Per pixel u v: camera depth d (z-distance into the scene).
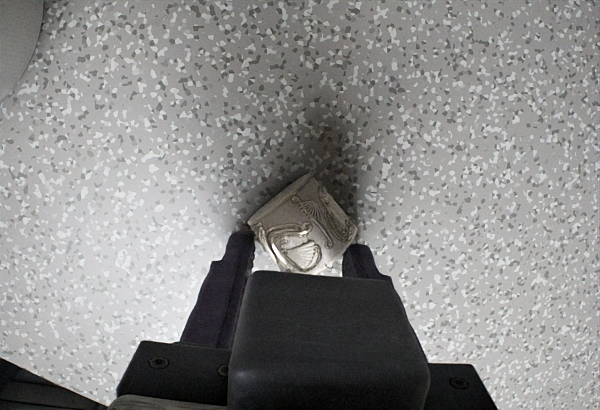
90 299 0.223
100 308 0.224
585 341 0.259
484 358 0.252
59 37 0.194
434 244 0.233
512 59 0.216
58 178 0.208
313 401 0.069
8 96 0.197
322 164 0.219
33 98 0.198
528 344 0.254
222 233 0.222
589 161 0.232
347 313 0.084
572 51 0.218
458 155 0.224
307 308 0.085
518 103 0.221
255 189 0.218
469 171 0.226
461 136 0.222
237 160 0.215
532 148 0.227
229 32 0.201
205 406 0.085
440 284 0.239
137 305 0.226
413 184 0.225
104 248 0.218
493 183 0.229
